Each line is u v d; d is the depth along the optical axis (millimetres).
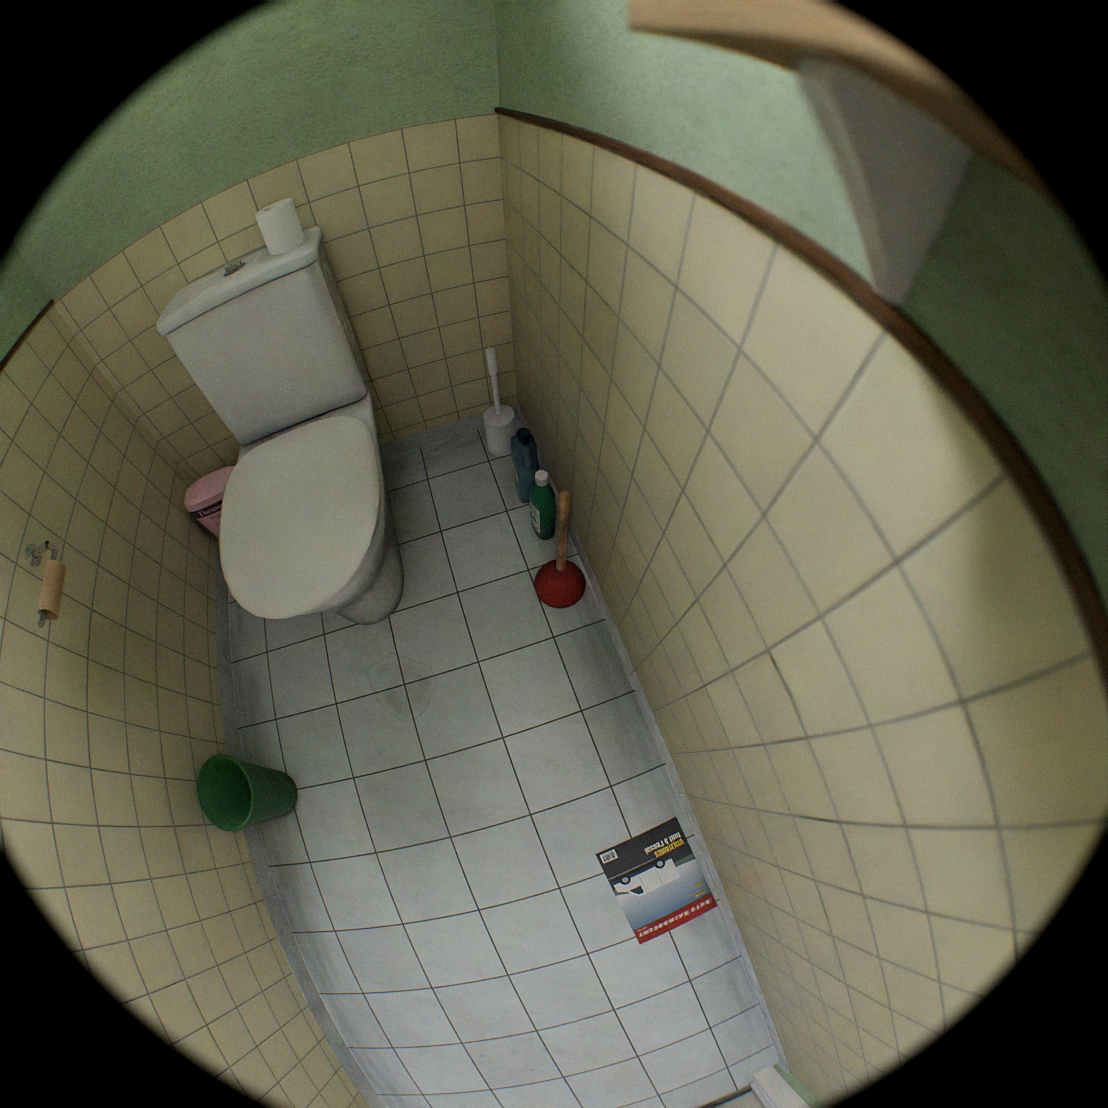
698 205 281
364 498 742
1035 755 122
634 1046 576
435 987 668
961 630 184
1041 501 114
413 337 1015
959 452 163
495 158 660
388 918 755
